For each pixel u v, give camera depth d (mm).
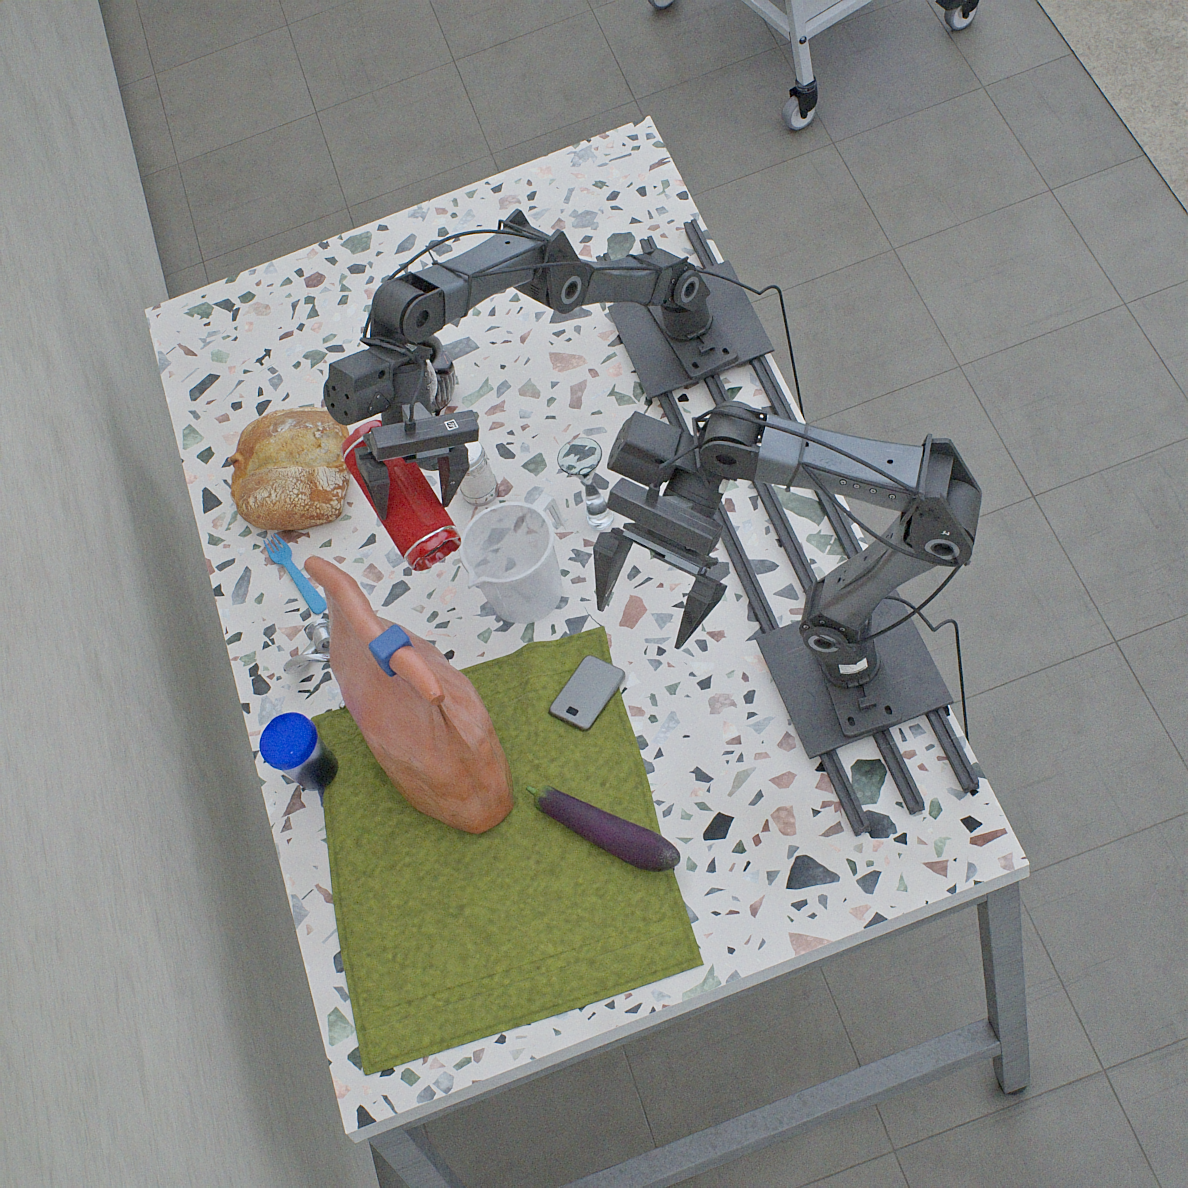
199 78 4557
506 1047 2282
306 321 2994
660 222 2964
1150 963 2966
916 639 2446
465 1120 3039
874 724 2380
